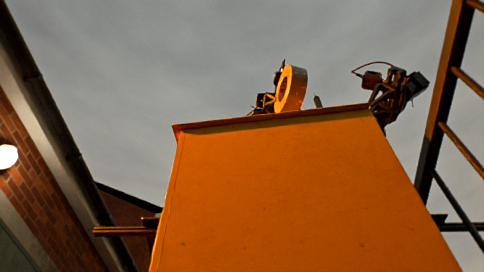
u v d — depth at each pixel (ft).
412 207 1.767
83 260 11.715
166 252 1.725
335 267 1.554
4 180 8.625
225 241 1.736
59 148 10.354
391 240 1.629
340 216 1.775
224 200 1.959
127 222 22.649
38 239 9.607
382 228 1.688
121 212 23.427
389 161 2.052
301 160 2.151
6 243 8.469
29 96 9.266
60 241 10.575
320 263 1.578
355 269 1.535
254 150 2.284
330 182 1.973
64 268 10.624
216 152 2.314
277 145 2.297
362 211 1.784
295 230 1.739
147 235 3.294
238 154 2.270
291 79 3.232
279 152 2.237
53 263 10.135
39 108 9.627
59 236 10.555
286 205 1.876
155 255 1.719
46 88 9.405
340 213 1.790
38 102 9.613
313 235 1.703
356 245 1.630
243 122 2.565
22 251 8.961
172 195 2.041
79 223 11.731
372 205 1.807
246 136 2.418
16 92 8.967
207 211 1.908
